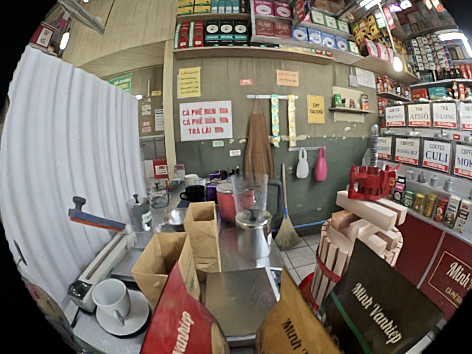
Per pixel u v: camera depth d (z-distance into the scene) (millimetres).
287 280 108
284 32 1257
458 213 492
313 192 1883
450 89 1059
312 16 1250
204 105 1543
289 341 87
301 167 1654
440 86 1308
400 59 1400
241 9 1244
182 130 1551
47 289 141
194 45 1258
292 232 1736
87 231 483
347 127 1819
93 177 557
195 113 1543
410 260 768
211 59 1475
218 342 112
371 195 547
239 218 494
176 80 1460
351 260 142
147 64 1803
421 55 1434
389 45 1401
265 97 1619
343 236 655
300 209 1894
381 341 60
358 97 1782
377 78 1752
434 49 1066
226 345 138
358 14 1419
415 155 981
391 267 89
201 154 1621
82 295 196
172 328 82
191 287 261
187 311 114
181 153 1589
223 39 1287
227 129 1616
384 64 1432
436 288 441
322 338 58
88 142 531
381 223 471
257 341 121
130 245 478
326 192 1914
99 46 1198
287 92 1646
